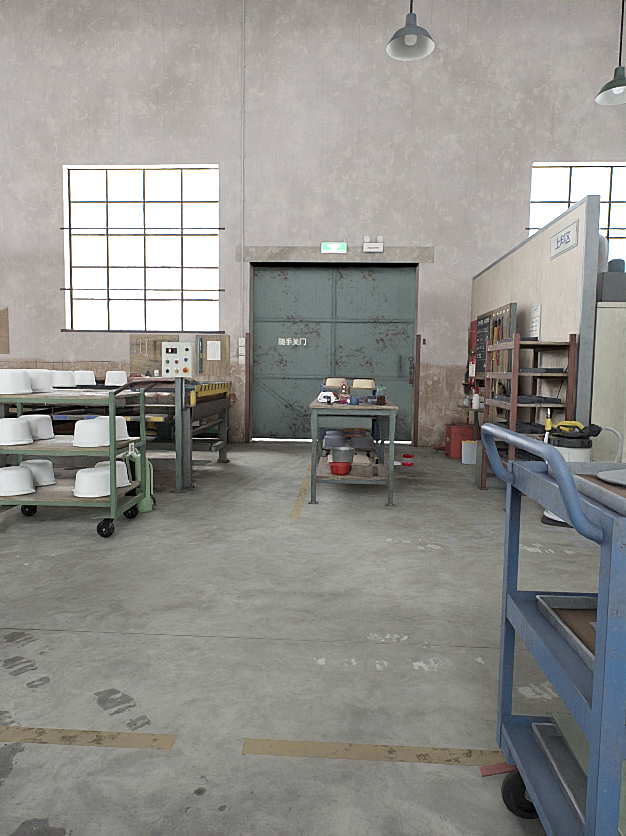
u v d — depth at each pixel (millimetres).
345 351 8853
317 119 8171
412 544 3676
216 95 8223
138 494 4176
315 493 4755
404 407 8872
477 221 8161
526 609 1388
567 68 7928
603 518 895
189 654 2221
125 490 3924
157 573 3092
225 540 3705
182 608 2646
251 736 1730
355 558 3386
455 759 1639
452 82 8028
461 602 2760
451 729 1778
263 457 7229
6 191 8506
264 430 9025
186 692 1960
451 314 8287
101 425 3707
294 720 1812
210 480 5690
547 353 5155
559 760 1332
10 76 8365
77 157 8406
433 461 7099
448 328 8305
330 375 8896
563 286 4805
